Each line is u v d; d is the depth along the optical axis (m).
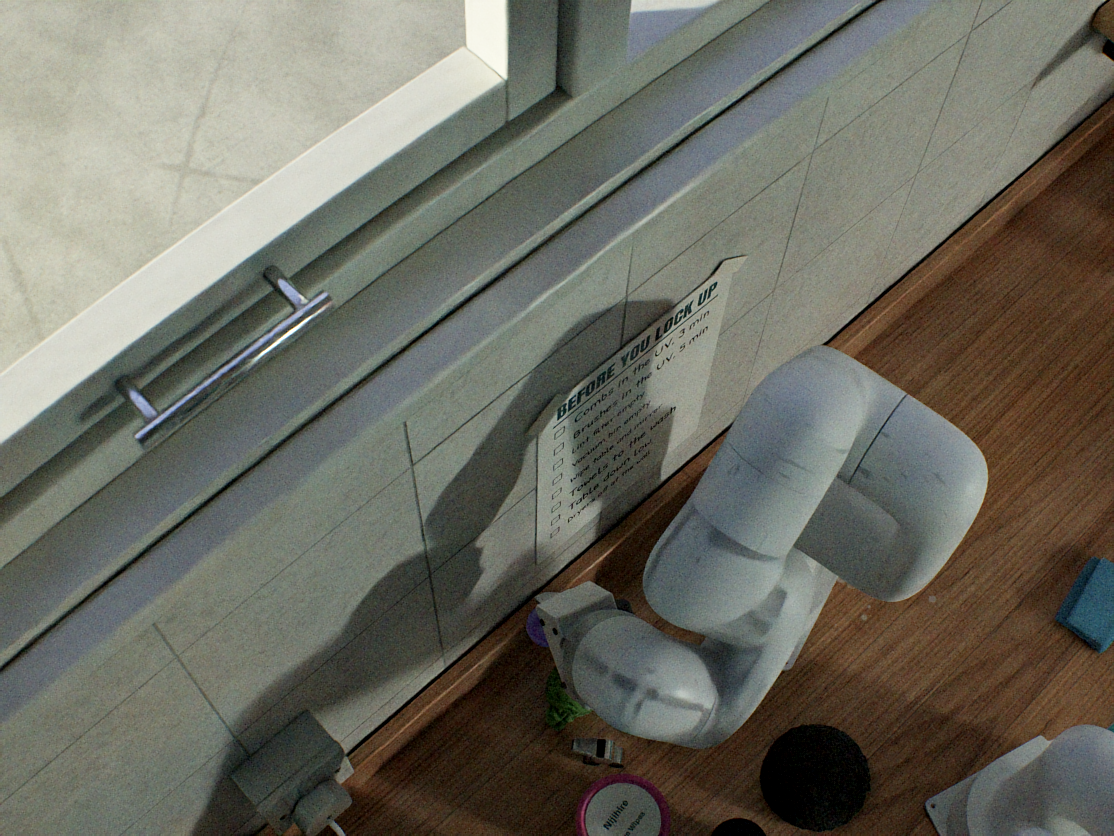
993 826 1.302
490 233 0.850
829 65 0.937
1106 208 1.713
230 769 1.119
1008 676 1.454
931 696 1.440
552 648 1.151
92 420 0.737
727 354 1.308
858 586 1.223
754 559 0.980
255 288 0.767
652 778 1.389
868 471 1.025
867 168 1.220
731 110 0.916
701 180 0.895
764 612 1.003
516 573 1.312
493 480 1.096
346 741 1.296
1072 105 1.604
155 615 0.764
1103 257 1.682
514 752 1.392
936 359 1.606
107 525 0.758
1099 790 1.123
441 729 1.396
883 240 1.420
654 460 1.372
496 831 1.358
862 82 1.063
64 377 0.709
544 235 0.859
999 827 1.288
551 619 1.117
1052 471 1.556
